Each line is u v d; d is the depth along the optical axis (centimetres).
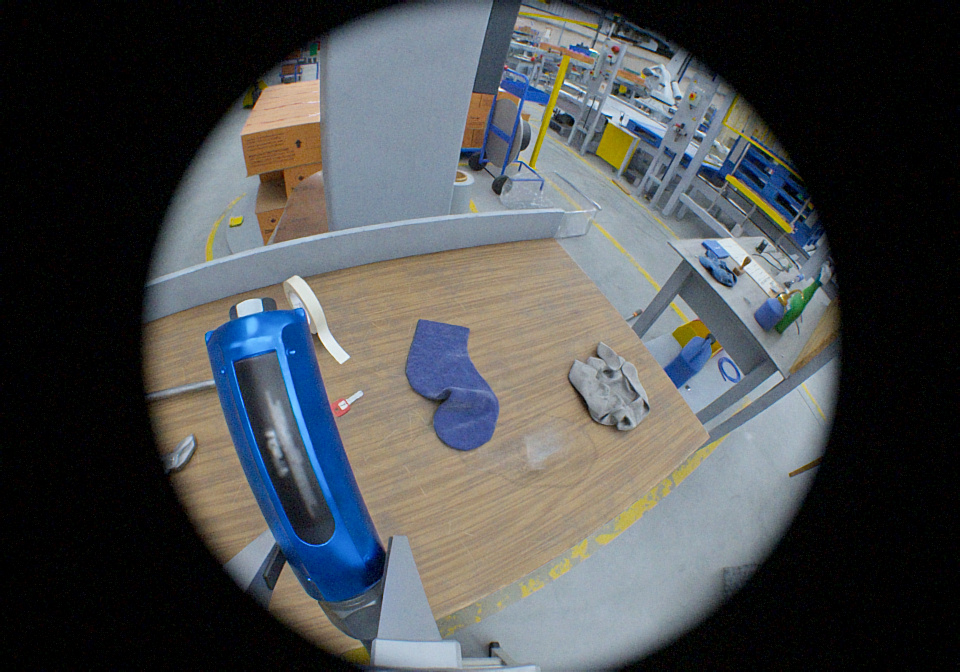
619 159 362.3
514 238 74.0
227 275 45.2
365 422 42.1
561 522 39.3
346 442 39.7
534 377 52.8
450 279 62.4
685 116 252.1
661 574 107.1
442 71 53.2
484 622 88.2
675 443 50.5
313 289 53.7
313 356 11.2
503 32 50.6
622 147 351.4
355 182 65.5
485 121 251.4
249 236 162.4
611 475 44.8
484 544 35.8
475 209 238.4
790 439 169.2
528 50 580.6
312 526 9.3
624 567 107.9
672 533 119.5
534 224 73.1
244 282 48.2
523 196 269.7
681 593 102.0
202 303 45.7
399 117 57.9
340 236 52.4
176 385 36.3
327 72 43.4
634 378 55.3
